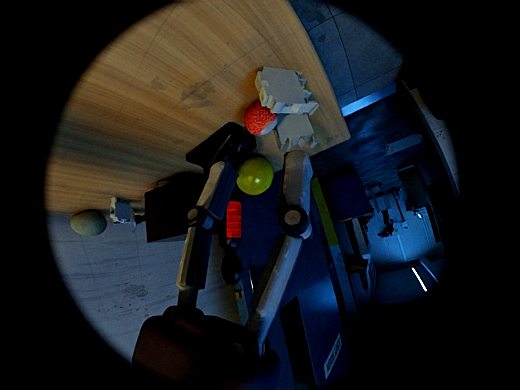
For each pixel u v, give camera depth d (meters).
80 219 0.343
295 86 0.154
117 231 0.500
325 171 2.768
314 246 1.198
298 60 0.152
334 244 2.680
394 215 6.332
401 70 1.028
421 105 1.033
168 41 0.114
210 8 0.099
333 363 0.878
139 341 0.063
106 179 0.273
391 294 4.219
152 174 0.294
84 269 0.400
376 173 3.561
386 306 3.302
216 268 0.747
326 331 0.936
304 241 0.081
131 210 0.411
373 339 2.647
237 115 0.207
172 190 0.299
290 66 0.157
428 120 1.006
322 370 0.767
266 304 0.062
